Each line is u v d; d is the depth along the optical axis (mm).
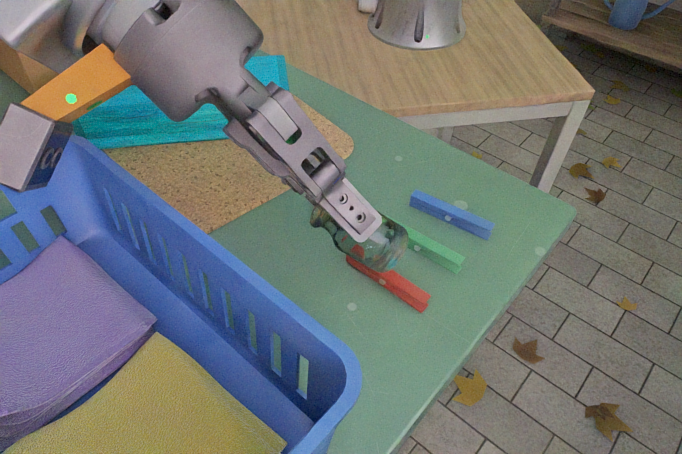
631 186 1517
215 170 466
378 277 380
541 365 1121
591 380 1098
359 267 391
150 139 487
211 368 335
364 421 315
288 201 444
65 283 359
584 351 1145
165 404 302
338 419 225
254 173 464
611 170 1565
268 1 873
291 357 287
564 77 718
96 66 267
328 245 411
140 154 480
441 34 760
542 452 995
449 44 771
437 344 351
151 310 364
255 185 453
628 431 1021
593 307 1225
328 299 375
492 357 1132
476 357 1132
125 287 378
